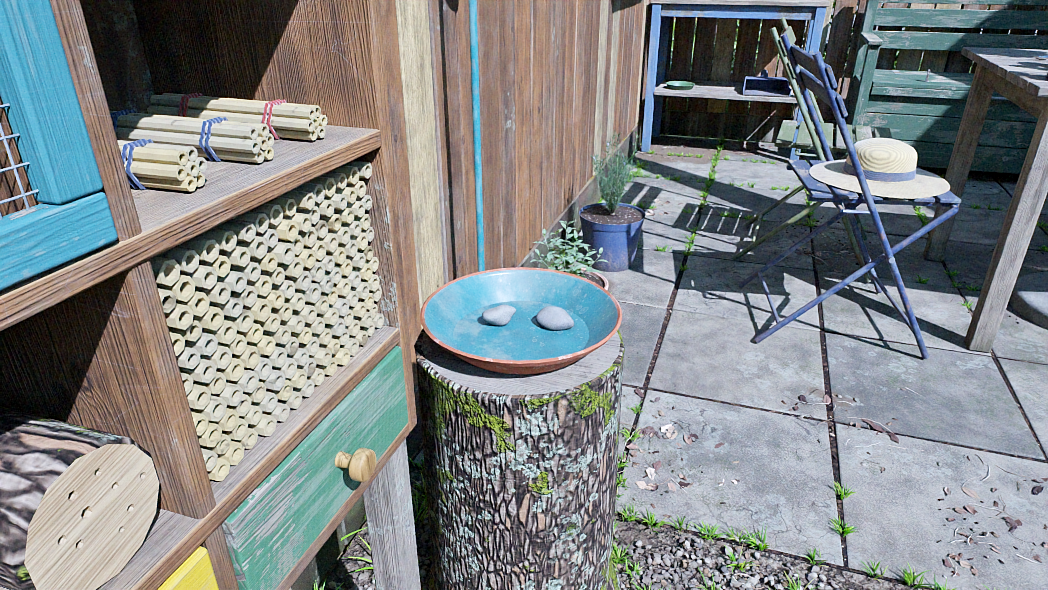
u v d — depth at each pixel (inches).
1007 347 76.56
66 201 12.55
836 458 59.85
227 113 21.62
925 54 142.18
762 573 48.82
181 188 16.55
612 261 93.74
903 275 93.75
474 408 33.69
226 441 18.77
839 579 48.61
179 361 16.79
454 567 39.96
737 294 88.59
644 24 140.89
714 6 135.58
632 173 130.97
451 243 61.63
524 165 78.79
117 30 23.58
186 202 16.13
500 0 64.71
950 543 51.20
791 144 89.53
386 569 31.14
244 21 22.83
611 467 38.58
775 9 132.40
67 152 12.41
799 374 71.71
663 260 98.31
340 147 20.82
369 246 24.42
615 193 92.62
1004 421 64.45
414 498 53.75
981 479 57.36
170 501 17.45
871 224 111.20
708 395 68.40
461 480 36.33
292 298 20.82
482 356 35.78
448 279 62.16
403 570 31.00
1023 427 63.62
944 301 86.67
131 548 16.06
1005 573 48.73
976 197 123.49
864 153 71.45
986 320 73.94
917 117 129.56
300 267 20.61
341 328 23.41
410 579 31.93
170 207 15.81
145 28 24.23
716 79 157.36
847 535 51.95
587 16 96.08
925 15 135.97
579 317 39.42
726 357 74.77
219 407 18.25
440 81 54.84
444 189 58.54
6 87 11.54
